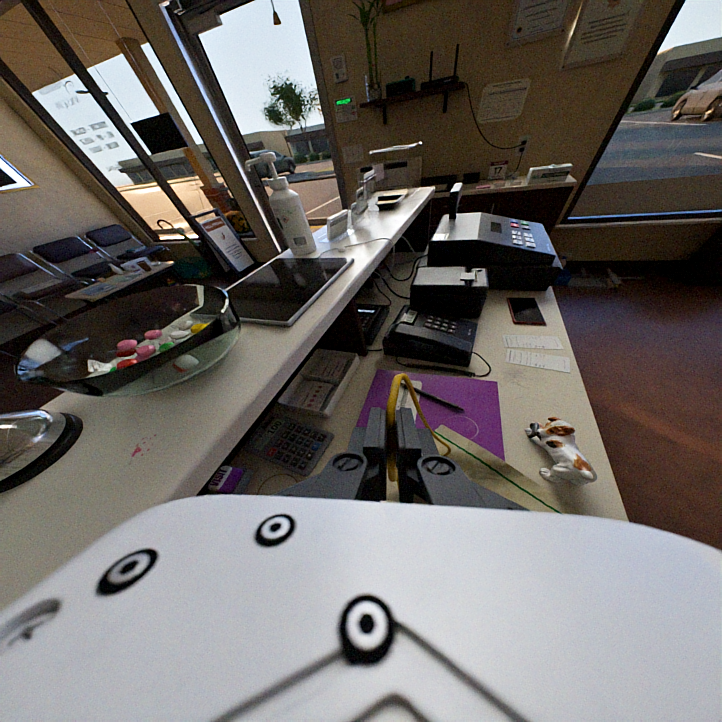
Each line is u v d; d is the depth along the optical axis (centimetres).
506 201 154.1
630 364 130.8
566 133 147.1
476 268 66.8
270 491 40.5
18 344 243.3
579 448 39.3
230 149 206.8
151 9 150.6
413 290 64.2
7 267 234.1
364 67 146.8
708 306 156.6
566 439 36.3
